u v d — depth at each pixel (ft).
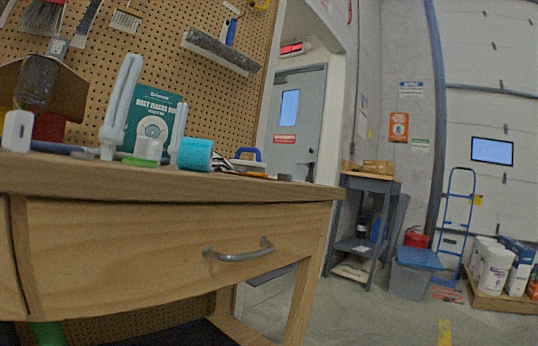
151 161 0.849
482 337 2.641
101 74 1.678
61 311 0.496
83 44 1.437
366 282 5.907
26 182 0.407
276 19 3.558
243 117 3.260
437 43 7.676
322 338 3.515
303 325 2.233
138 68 0.856
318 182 6.395
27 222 0.431
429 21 7.829
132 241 0.763
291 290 5.414
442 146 7.739
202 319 2.657
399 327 3.749
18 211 0.428
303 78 7.661
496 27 5.488
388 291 5.474
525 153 5.203
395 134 9.252
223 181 1.052
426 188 8.252
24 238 0.443
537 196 4.710
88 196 0.590
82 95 1.031
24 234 0.444
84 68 1.520
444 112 7.682
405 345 3.105
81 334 1.548
